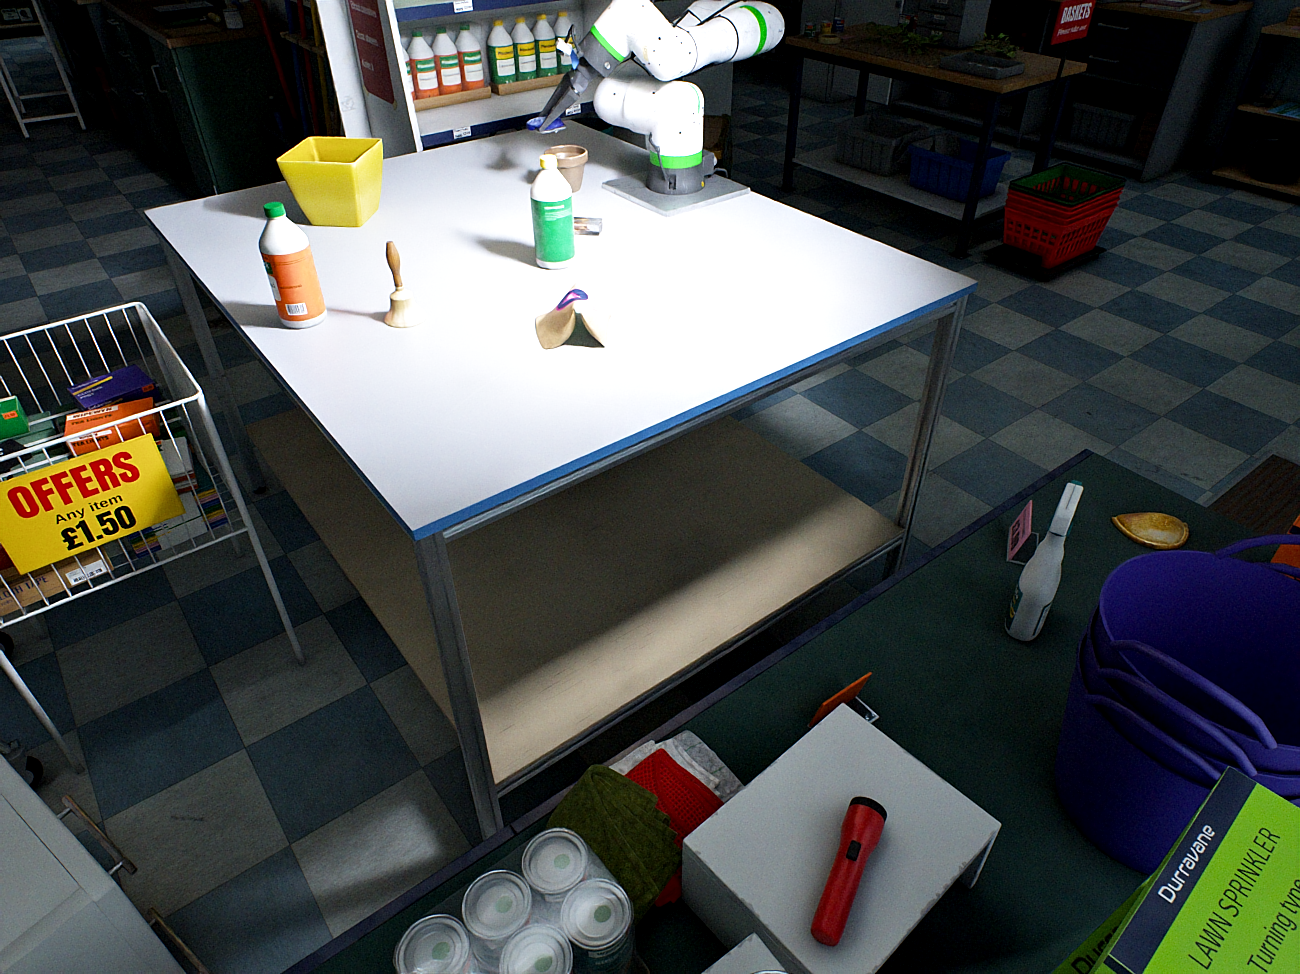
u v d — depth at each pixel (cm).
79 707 208.1
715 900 101.5
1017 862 113.5
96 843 180.4
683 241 200.8
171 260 224.5
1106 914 108.1
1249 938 57.6
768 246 198.1
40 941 90.8
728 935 103.0
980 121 564.3
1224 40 469.7
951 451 288.3
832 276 185.0
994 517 168.8
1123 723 100.6
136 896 171.5
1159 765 97.6
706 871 100.1
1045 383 321.9
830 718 115.0
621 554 215.6
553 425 140.8
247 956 162.3
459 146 259.6
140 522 173.2
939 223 447.3
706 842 101.3
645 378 152.3
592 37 204.6
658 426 141.7
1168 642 118.6
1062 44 498.5
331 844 179.9
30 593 169.9
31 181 510.4
